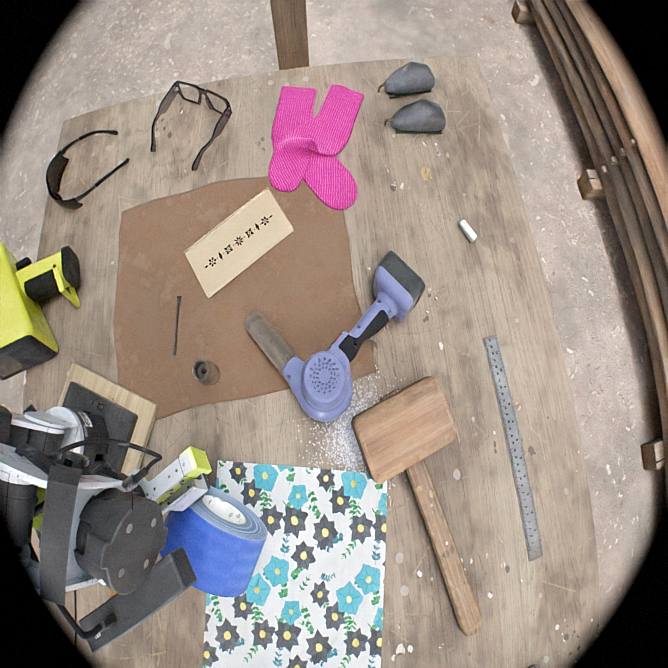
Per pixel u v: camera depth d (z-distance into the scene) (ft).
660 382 4.032
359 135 2.179
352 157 2.136
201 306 1.891
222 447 1.717
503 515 1.637
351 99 2.234
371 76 2.307
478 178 2.108
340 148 2.131
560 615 1.505
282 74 2.311
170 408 1.758
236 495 1.658
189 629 1.503
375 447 1.496
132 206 2.055
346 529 1.624
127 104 2.266
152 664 1.450
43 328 1.740
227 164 2.124
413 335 1.861
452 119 2.221
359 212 2.042
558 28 5.128
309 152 2.127
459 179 2.104
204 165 2.123
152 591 0.830
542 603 1.526
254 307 1.891
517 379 1.803
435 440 1.521
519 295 1.920
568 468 1.687
